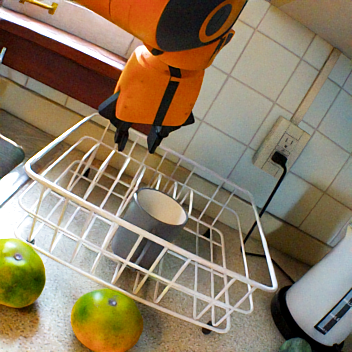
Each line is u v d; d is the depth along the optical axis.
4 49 0.560
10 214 0.440
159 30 0.213
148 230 0.412
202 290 0.521
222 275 0.547
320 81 0.611
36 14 0.700
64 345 0.316
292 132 0.634
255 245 0.750
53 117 0.686
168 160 0.722
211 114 0.674
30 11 0.696
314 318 0.482
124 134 0.466
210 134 0.692
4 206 0.446
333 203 0.737
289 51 0.608
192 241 0.633
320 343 0.479
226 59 0.625
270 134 0.654
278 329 0.515
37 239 0.431
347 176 0.706
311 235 0.779
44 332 0.316
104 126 0.702
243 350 0.440
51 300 0.359
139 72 0.364
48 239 0.443
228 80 0.643
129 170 0.726
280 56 0.613
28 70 0.644
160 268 0.480
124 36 0.720
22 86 0.670
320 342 0.479
